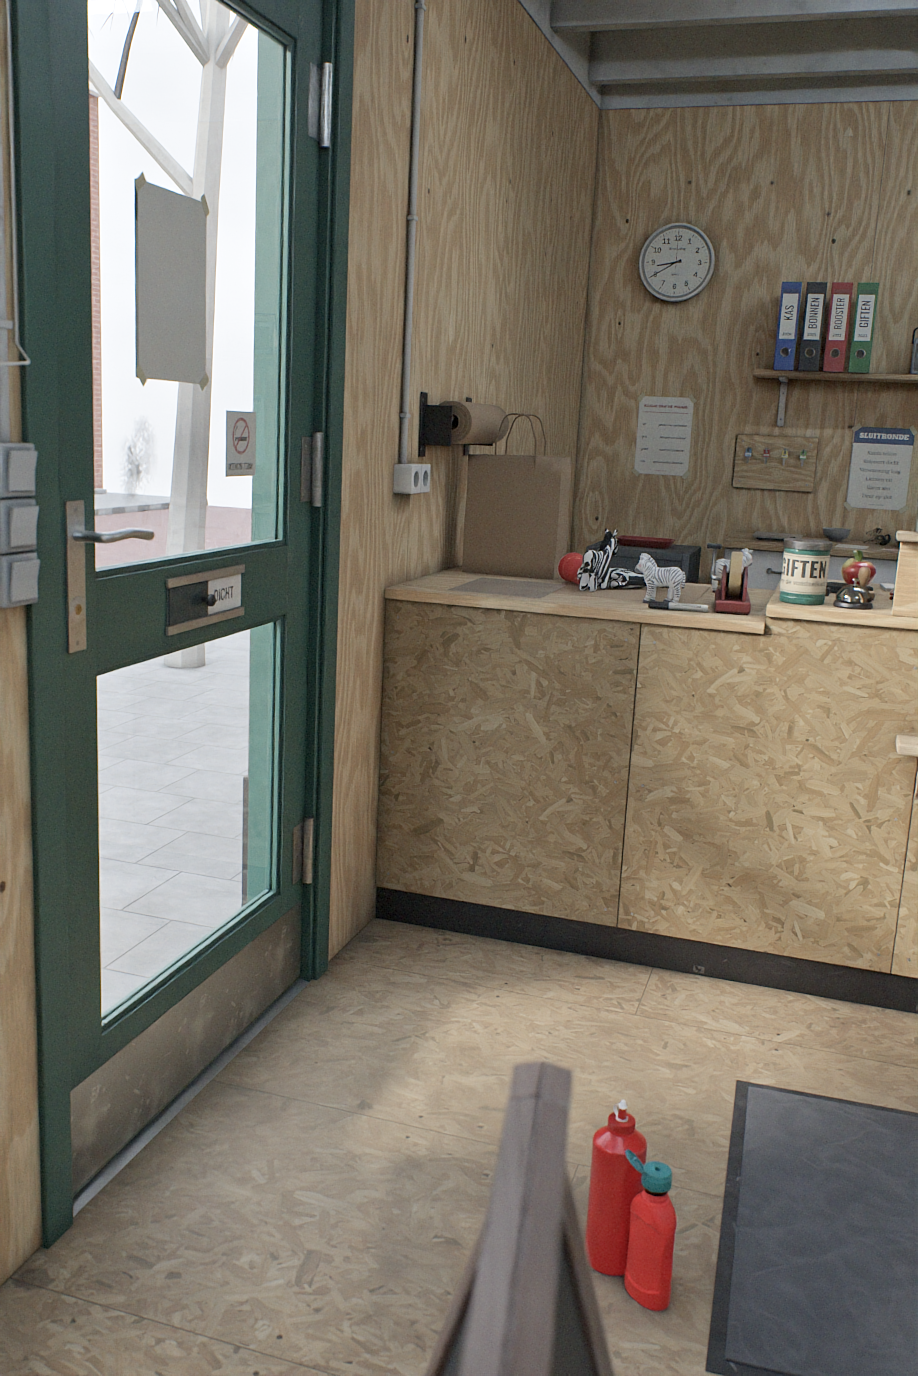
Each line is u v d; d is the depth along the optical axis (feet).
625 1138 5.930
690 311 15.065
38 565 5.193
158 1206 6.381
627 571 10.190
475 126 10.516
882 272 14.320
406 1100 7.492
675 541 15.632
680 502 15.524
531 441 13.517
